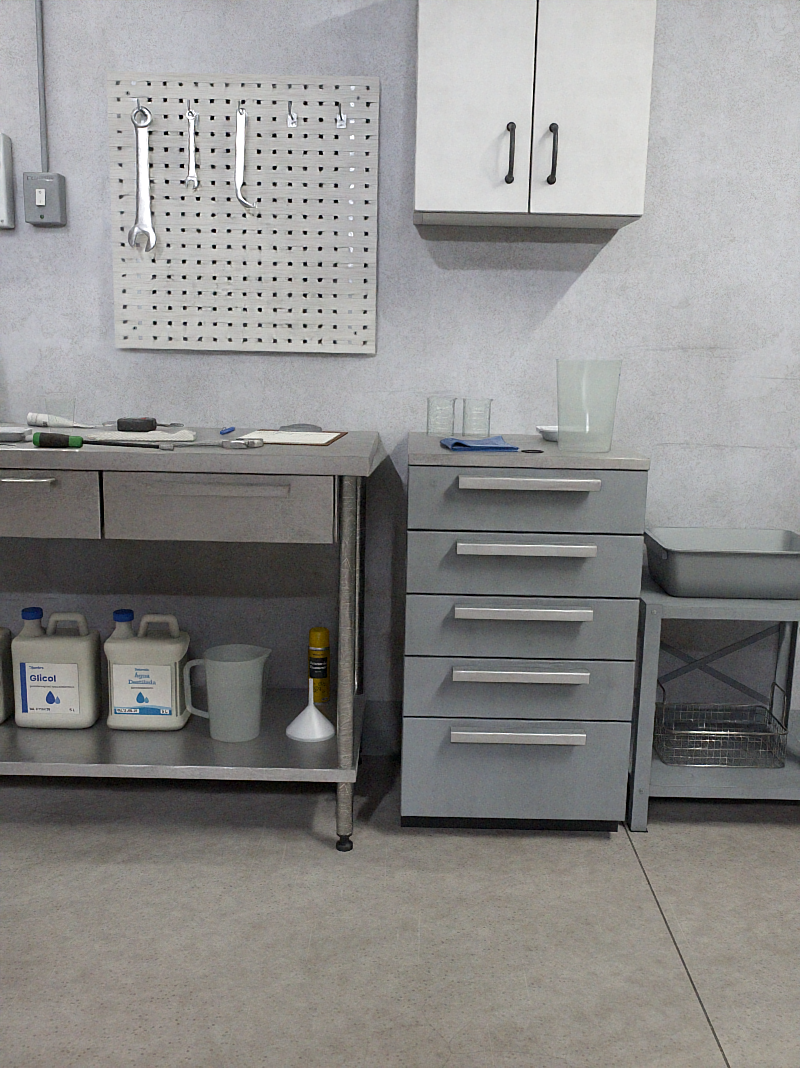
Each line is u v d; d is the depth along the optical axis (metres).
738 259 2.633
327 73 2.554
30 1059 1.666
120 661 2.469
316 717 2.492
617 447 2.441
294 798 2.618
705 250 2.629
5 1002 1.805
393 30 2.534
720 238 2.623
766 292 2.648
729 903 2.173
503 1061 1.685
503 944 2.009
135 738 2.461
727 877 2.278
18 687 2.483
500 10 2.262
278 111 2.541
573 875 2.273
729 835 2.472
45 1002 1.808
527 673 2.293
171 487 2.143
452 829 2.472
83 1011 1.786
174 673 2.481
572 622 2.305
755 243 2.625
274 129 2.549
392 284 2.650
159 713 2.493
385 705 2.869
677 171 2.593
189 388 2.705
